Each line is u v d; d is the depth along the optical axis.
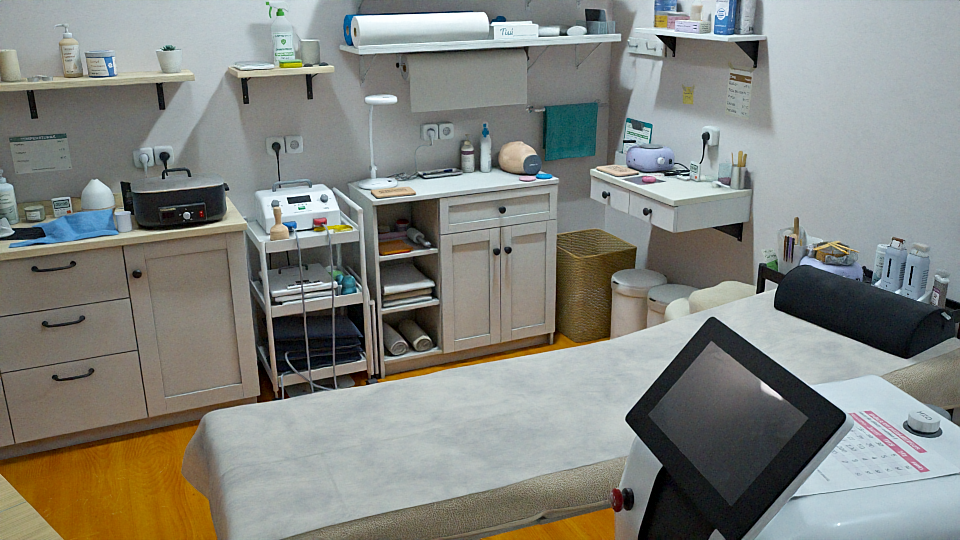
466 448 1.996
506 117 4.286
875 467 1.200
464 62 3.948
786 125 3.383
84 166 3.559
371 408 2.183
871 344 2.327
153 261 3.334
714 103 3.752
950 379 2.193
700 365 1.283
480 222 3.947
